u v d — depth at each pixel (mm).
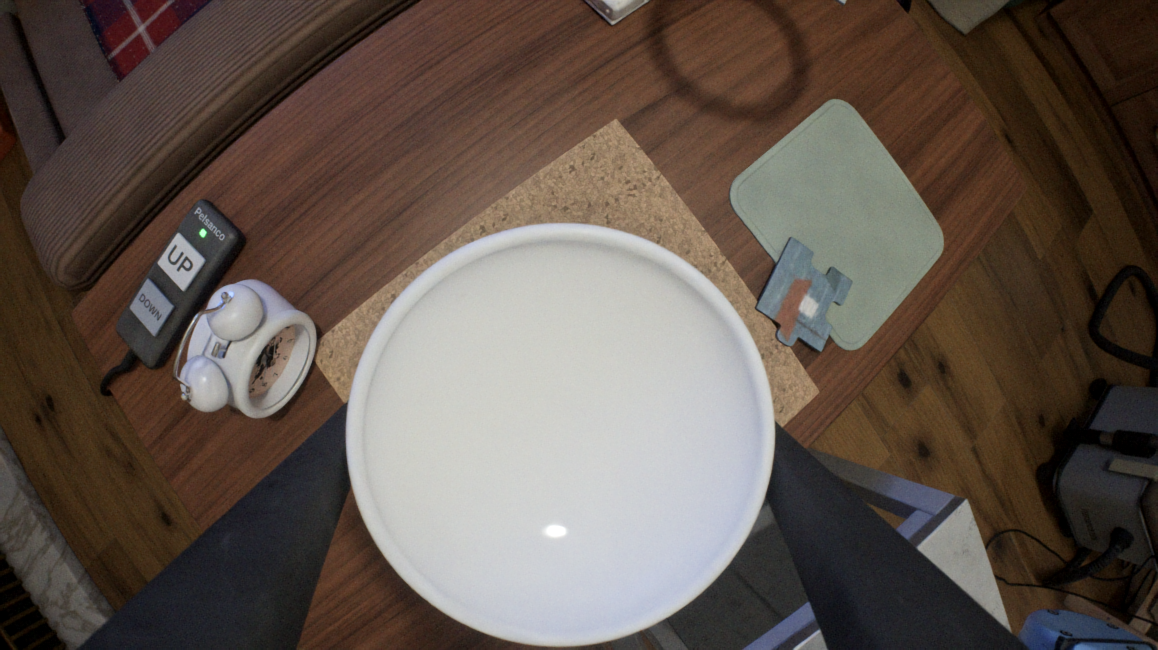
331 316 369
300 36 388
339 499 91
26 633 731
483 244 98
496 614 98
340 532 362
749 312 394
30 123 492
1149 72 951
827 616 75
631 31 401
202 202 345
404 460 105
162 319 332
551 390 116
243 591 61
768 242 401
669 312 111
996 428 1098
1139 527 782
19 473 843
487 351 112
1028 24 1192
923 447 1072
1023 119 1159
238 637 55
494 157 386
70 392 892
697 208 398
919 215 417
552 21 395
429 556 101
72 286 374
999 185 433
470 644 366
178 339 350
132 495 899
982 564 370
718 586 688
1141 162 1130
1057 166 1166
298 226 369
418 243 378
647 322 113
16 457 859
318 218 371
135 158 362
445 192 381
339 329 365
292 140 371
